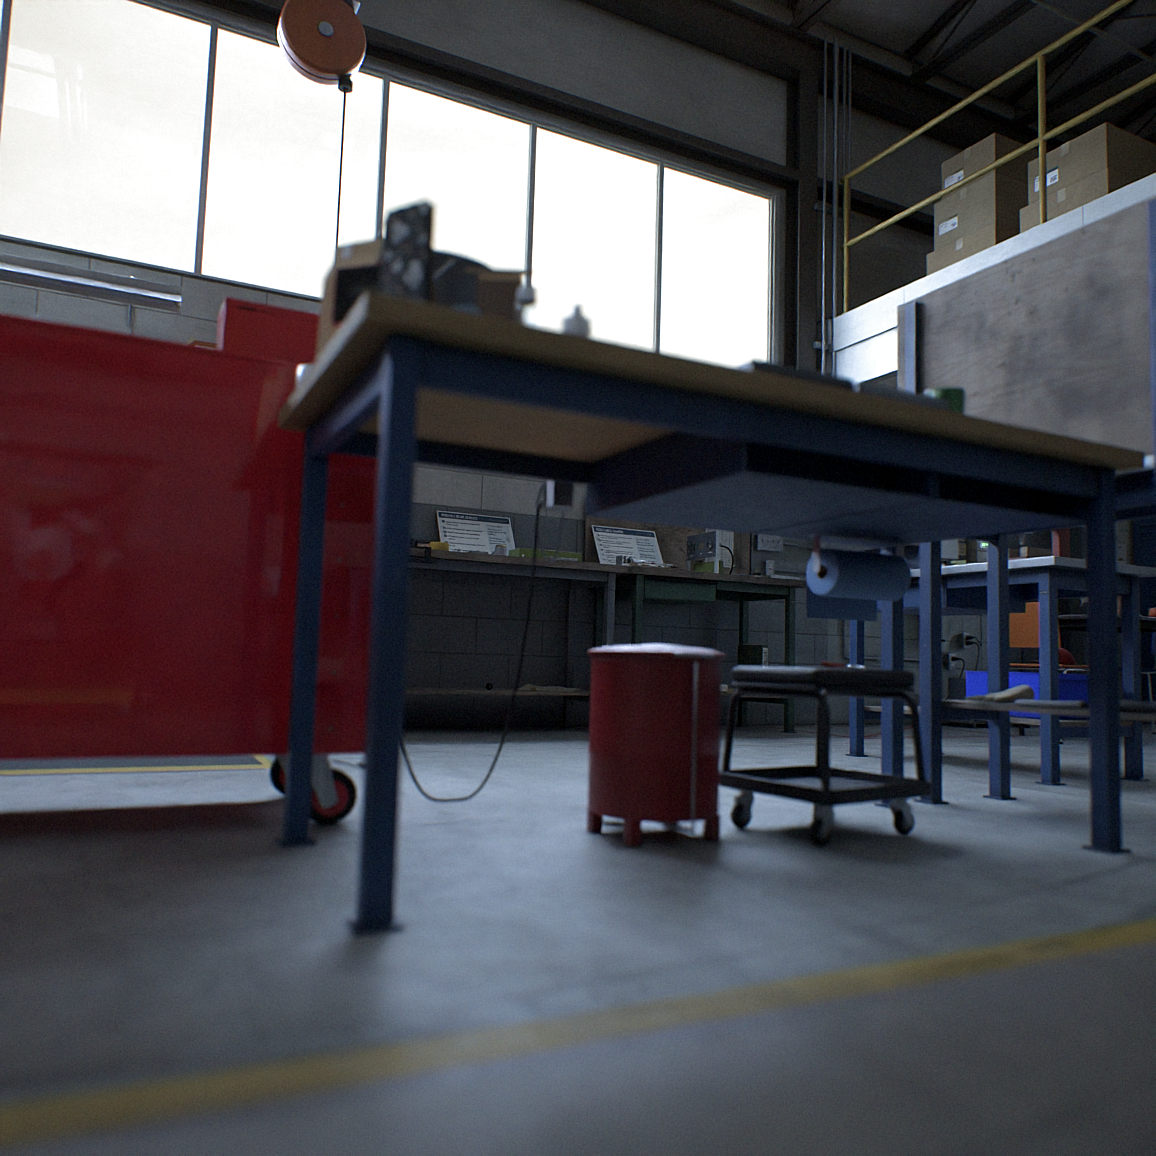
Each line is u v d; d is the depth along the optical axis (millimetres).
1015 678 3527
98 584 1855
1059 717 3420
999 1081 878
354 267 1572
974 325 2624
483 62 5598
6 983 1055
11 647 1781
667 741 1947
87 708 1833
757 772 2325
